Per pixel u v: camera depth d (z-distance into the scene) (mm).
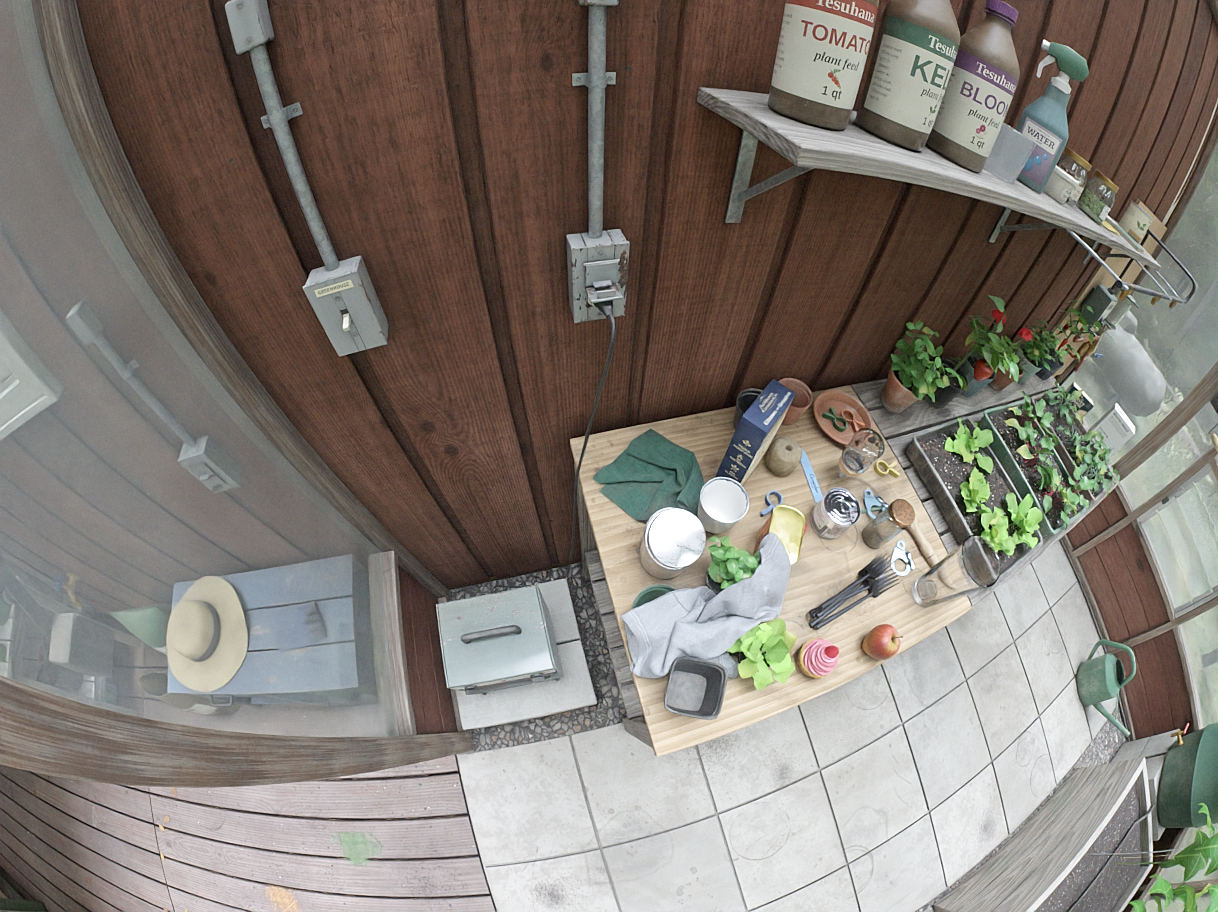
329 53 256
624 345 721
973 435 783
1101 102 319
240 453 652
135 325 377
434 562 1245
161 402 493
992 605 1389
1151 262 485
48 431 393
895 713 1202
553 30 308
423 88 324
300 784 1023
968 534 682
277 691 827
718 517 752
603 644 1376
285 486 769
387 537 1007
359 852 923
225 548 907
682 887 928
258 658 865
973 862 807
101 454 512
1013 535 670
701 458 828
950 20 199
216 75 215
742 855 980
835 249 634
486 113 368
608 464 812
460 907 862
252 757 325
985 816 908
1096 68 257
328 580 1002
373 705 1204
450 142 383
